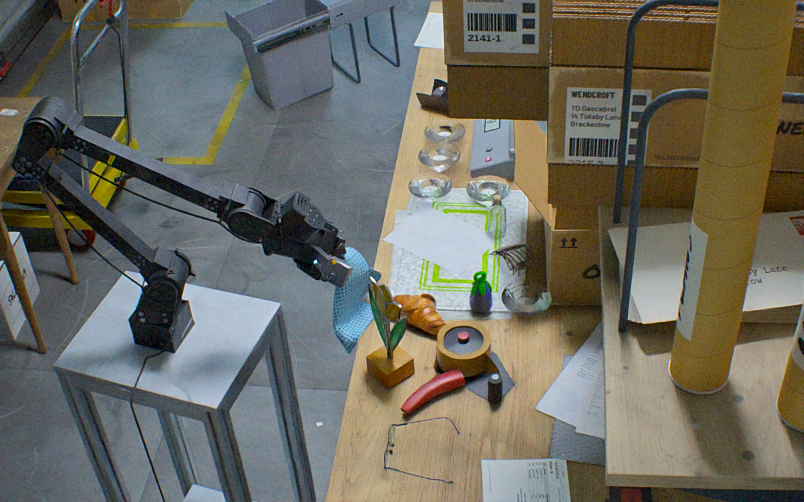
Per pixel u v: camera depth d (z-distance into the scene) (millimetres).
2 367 3370
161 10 5194
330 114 4434
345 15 4356
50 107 1819
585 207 1935
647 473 1004
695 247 980
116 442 3105
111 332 2160
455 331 2043
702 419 1051
